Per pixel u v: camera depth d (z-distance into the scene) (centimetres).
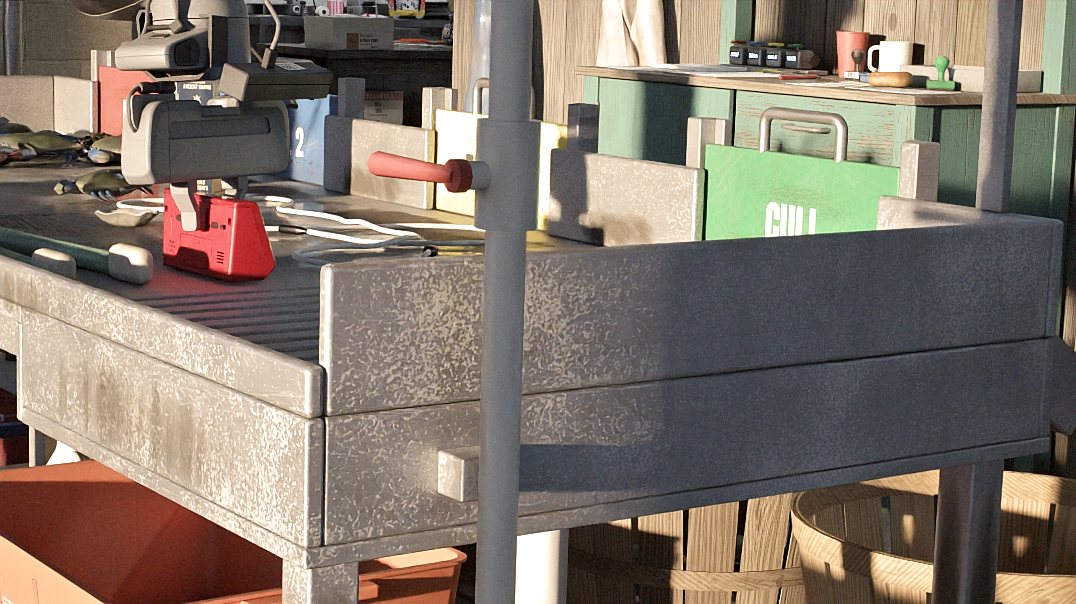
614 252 142.6
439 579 217.9
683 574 246.8
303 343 157.3
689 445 149.1
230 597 202.9
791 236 152.6
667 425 147.6
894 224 184.2
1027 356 169.4
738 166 204.1
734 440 151.7
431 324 134.5
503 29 128.1
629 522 247.4
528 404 140.1
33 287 167.4
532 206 129.9
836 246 154.8
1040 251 168.4
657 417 147.0
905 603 205.6
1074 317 470.6
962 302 163.9
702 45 573.7
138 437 151.9
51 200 248.3
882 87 461.4
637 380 145.5
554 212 227.6
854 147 450.5
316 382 130.0
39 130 344.6
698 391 148.9
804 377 154.9
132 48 181.0
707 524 244.7
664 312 145.9
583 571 255.1
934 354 162.9
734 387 150.9
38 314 167.1
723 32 554.2
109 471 258.4
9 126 323.3
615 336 143.6
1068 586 199.8
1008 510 242.9
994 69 173.3
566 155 225.0
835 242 154.7
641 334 145.0
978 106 446.4
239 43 185.6
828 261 154.6
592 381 143.0
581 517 144.2
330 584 136.4
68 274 177.9
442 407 136.0
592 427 143.6
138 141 180.1
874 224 188.8
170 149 181.8
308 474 130.7
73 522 255.9
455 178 127.9
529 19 128.5
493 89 129.1
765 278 151.1
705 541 245.4
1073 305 470.6
